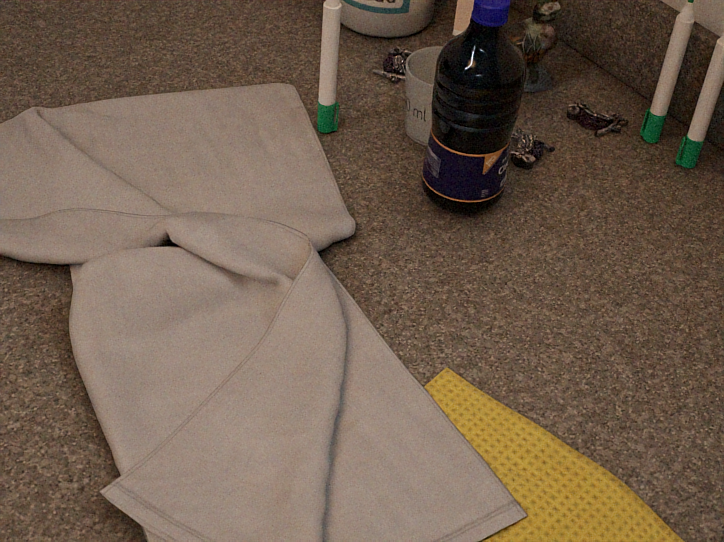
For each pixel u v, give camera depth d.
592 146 0.918
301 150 0.883
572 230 0.838
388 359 0.726
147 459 0.646
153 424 0.668
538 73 0.960
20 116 0.856
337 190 0.851
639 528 0.642
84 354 0.696
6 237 0.768
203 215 0.768
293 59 0.983
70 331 0.706
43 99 0.914
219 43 0.994
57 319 0.735
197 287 0.731
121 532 0.620
